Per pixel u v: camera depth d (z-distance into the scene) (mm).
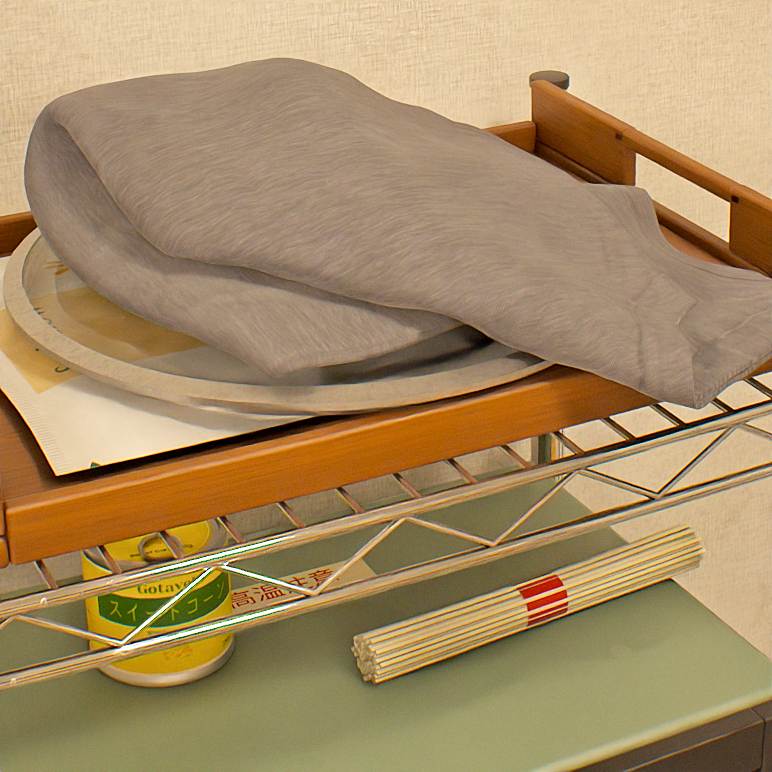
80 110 777
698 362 723
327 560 944
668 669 847
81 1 947
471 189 754
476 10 1046
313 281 716
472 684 841
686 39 1111
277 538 653
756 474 742
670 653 859
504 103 1067
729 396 1189
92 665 631
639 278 757
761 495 1221
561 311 700
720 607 1229
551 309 700
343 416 722
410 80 1038
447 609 860
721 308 762
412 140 776
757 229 827
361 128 765
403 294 708
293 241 715
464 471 695
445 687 839
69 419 703
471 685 840
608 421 729
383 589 677
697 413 1180
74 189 785
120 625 836
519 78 1067
